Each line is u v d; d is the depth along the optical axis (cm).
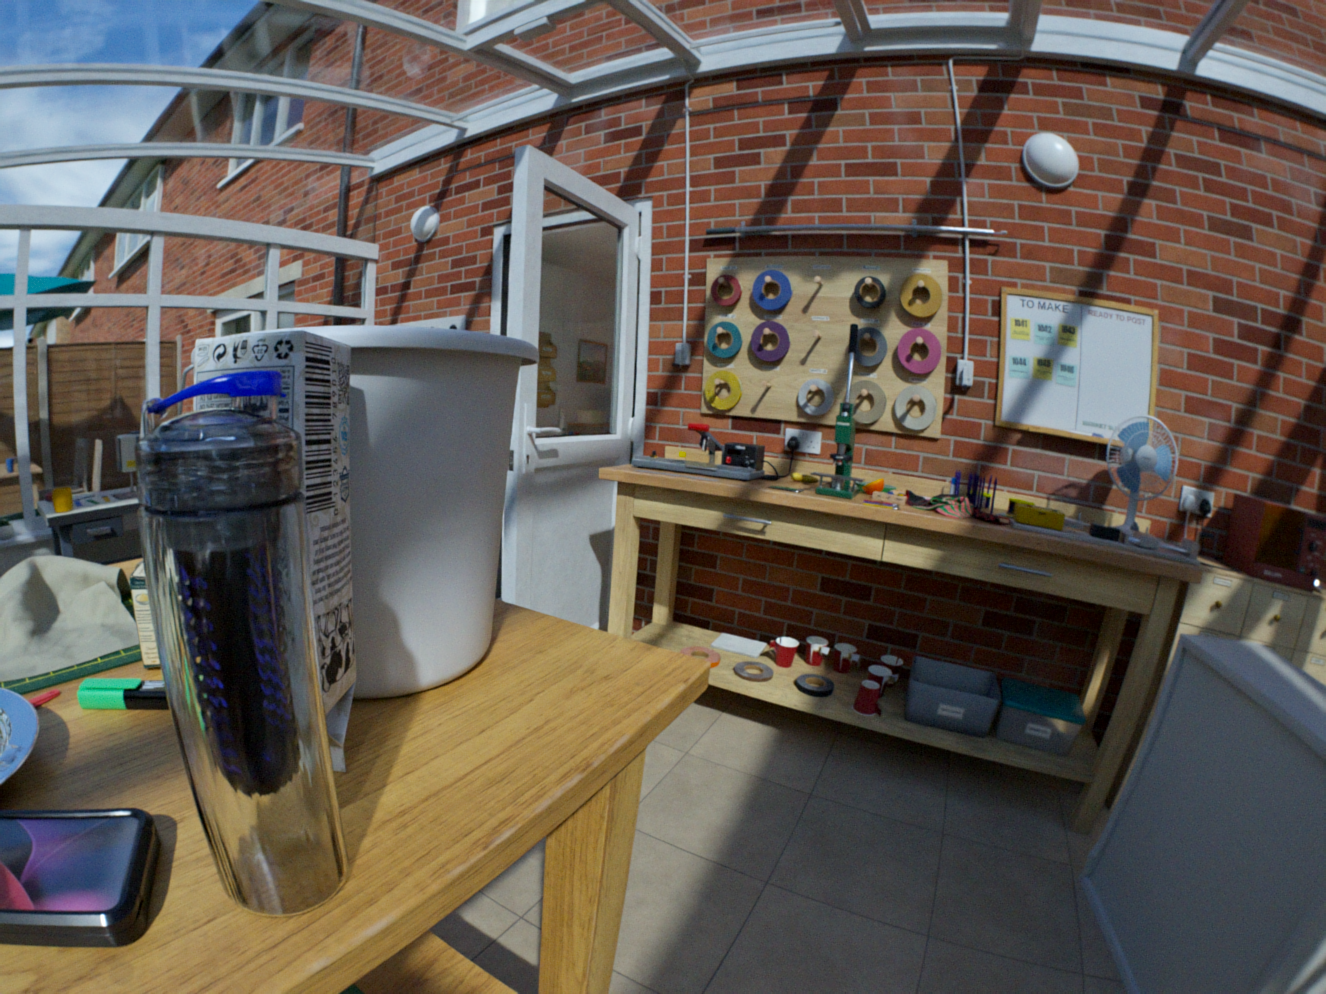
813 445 211.5
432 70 292.2
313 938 22.0
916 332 175.5
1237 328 99.2
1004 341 158.7
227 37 377.4
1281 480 95.9
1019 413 160.8
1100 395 140.2
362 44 320.4
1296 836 37.0
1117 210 119.9
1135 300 124.5
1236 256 92.2
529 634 59.3
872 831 144.0
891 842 138.2
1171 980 55.0
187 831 27.3
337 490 31.5
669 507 200.4
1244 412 103.5
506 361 43.4
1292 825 38.9
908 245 173.3
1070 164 122.6
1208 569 103.6
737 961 105.7
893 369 186.3
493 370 42.0
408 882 26.4
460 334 36.9
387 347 35.8
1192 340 112.9
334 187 365.9
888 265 178.6
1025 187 139.9
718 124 204.9
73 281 323.2
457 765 36.9
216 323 529.8
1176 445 124.4
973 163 149.4
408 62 302.9
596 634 59.9
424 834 30.1
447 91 288.3
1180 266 109.4
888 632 204.8
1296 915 29.7
